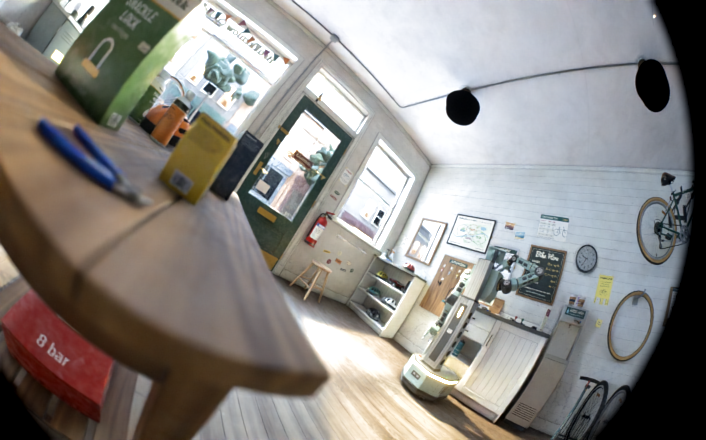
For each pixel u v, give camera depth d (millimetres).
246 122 2389
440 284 2393
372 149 3191
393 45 2161
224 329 90
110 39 183
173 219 178
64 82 147
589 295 689
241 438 333
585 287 779
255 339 98
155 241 118
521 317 1287
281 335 119
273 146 2560
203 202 342
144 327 55
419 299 2519
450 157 3282
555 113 1290
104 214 88
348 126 2993
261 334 107
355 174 3087
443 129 2853
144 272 82
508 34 1152
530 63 1182
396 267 2872
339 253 3018
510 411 571
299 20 2550
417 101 2731
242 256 230
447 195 3182
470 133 2533
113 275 60
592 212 1023
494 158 2548
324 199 2856
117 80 203
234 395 534
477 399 860
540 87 1262
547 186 1738
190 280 112
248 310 126
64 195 60
